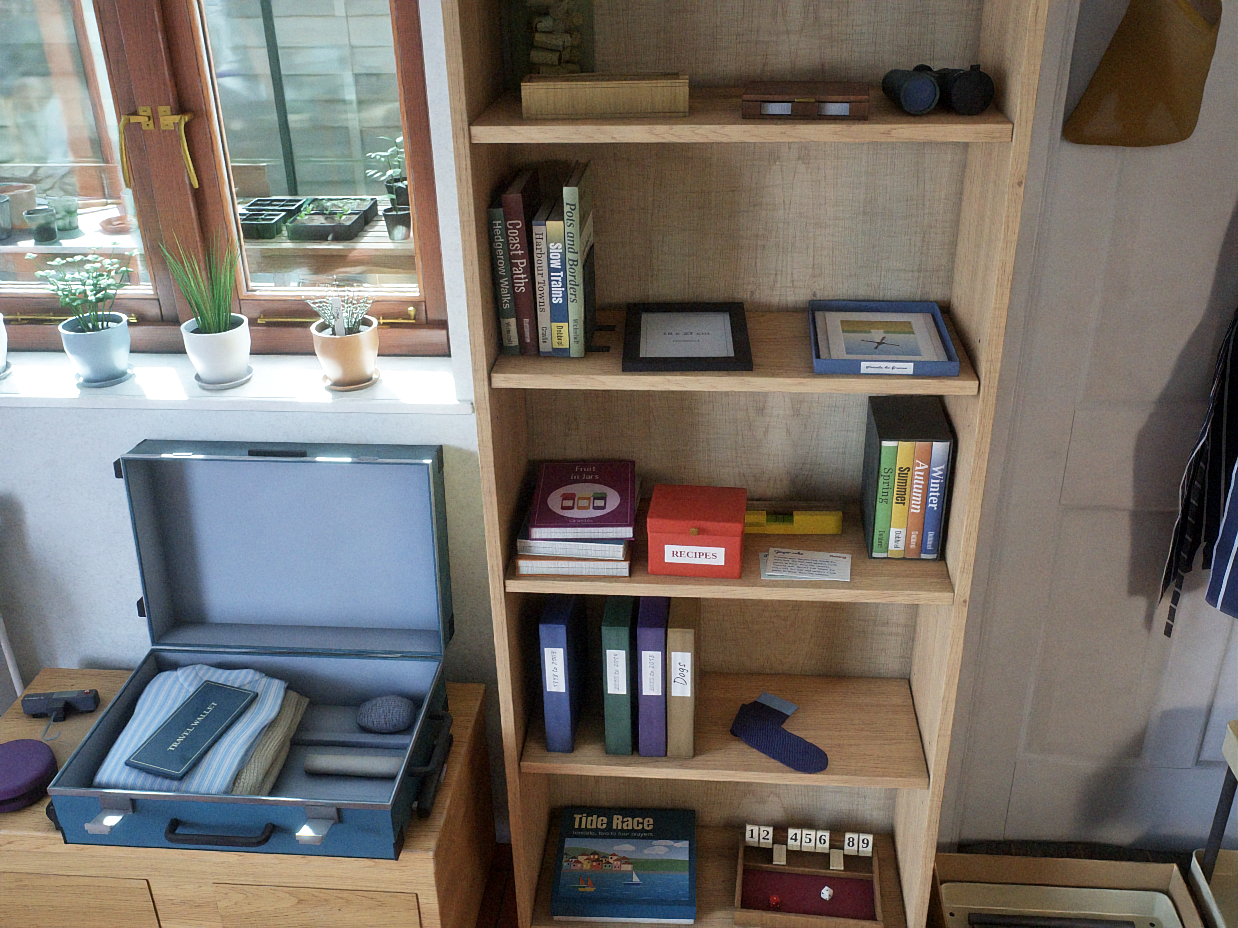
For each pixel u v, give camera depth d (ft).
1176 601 6.774
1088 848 7.683
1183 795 7.579
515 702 6.367
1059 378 6.377
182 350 7.294
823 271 6.010
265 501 6.890
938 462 5.785
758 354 5.596
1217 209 5.918
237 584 7.095
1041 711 7.403
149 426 6.816
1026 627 7.106
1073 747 7.507
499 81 5.578
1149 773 7.522
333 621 7.125
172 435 6.830
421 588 6.997
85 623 7.507
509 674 6.202
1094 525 6.779
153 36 6.454
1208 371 6.304
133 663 7.622
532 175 5.597
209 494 6.906
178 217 6.912
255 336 7.209
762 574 5.941
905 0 5.404
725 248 5.999
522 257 5.422
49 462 6.984
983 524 6.604
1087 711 7.361
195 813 5.910
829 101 4.864
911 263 5.953
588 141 4.926
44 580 7.380
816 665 7.113
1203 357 6.270
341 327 6.560
